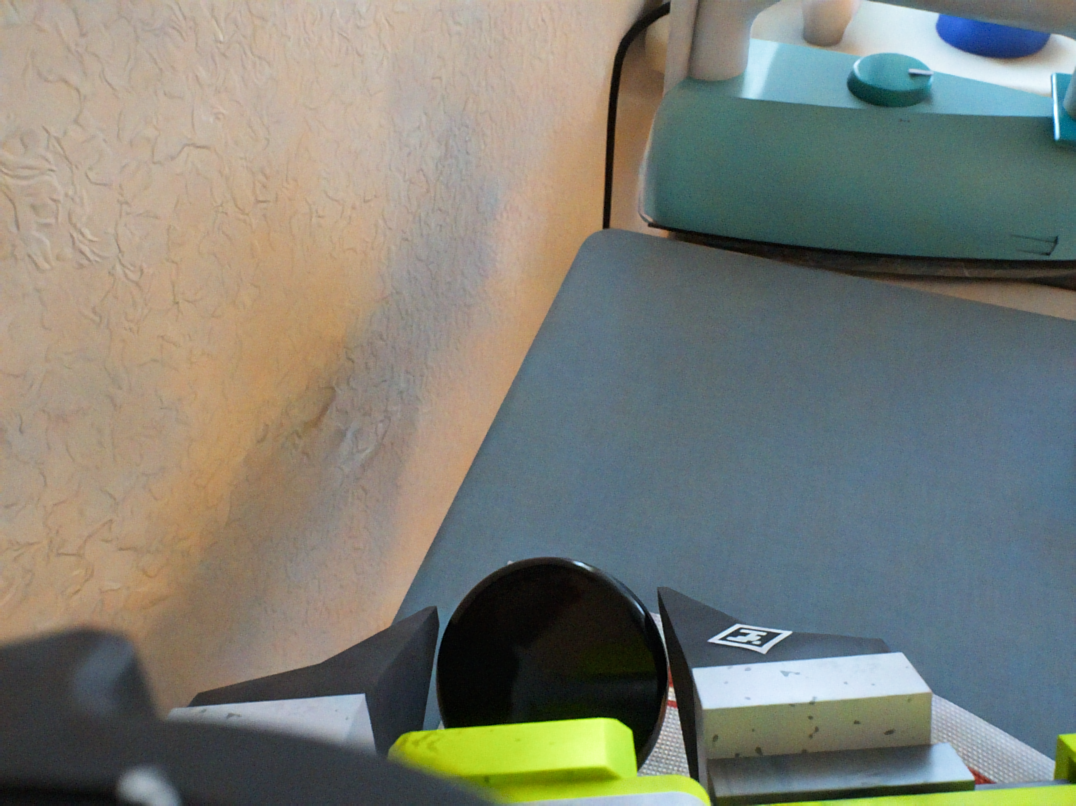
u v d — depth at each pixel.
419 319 0.507
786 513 0.291
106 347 0.264
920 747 0.117
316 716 0.127
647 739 0.167
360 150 0.385
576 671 0.174
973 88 0.350
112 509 0.287
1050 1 0.294
